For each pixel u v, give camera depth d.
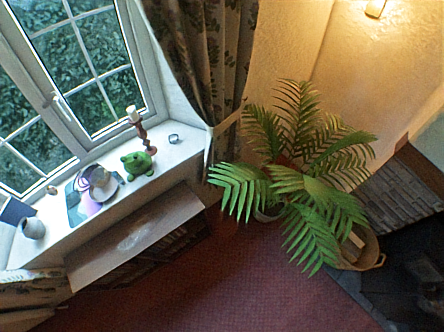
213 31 0.351
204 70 0.412
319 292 1.034
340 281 1.053
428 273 0.620
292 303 1.007
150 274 1.106
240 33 0.431
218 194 1.493
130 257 0.657
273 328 0.893
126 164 0.633
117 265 0.626
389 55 0.587
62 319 0.774
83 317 0.835
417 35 0.406
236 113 0.655
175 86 0.763
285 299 1.035
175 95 0.813
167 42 0.324
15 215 0.444
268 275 1.173
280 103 1.110
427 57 0.419
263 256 1.275
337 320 0.852
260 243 1.347
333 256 0.575
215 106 0.581
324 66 0.999
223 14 0.306
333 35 0.802
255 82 0.776
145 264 0.905
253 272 1.196
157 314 0.961
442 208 0.498
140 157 0.665
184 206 0.831
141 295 1.046
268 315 0.965
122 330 0.835
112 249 0.671
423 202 0.603
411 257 0.737
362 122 0.977
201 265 1.237
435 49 0.369
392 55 0.573
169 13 0.257
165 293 1.077
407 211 0.727
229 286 1.130
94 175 0.685
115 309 0.938
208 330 0.903
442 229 0.645
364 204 1.038
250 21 0.381
